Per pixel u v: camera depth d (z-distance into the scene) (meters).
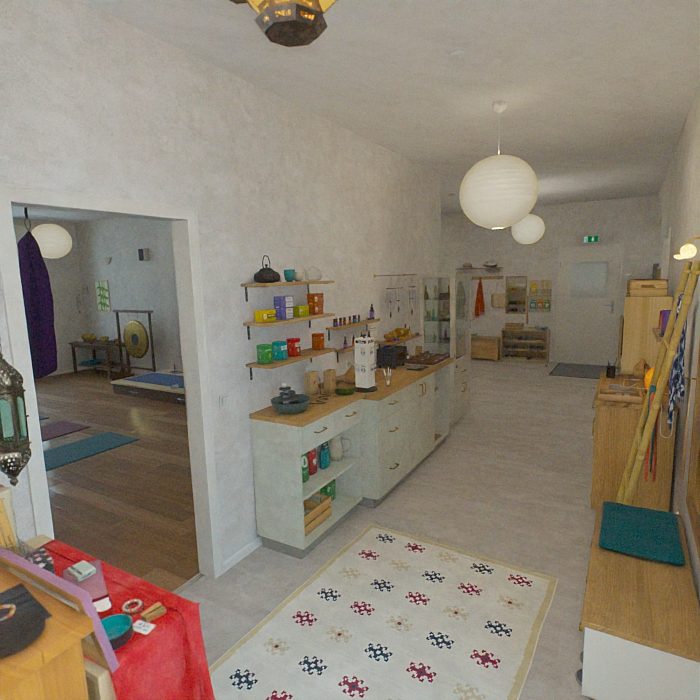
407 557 3.013
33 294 4.488
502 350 9.481
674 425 3.067
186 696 1.303
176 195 2.486
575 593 2.642
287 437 2.912
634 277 8.351
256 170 2.998
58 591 1.073
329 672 2.157
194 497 2.841
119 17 2.148
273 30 1.232
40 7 1.882
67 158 2.002
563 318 8.993
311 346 3.622
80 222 9.406
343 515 3.386
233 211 2.845
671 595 1.960
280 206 3.219
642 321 3.958
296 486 2.932
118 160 2.198
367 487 3.632
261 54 2.543
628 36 2.458
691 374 2.649
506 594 2.643
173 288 8.325
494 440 5.057
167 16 2.151
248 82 2.896
